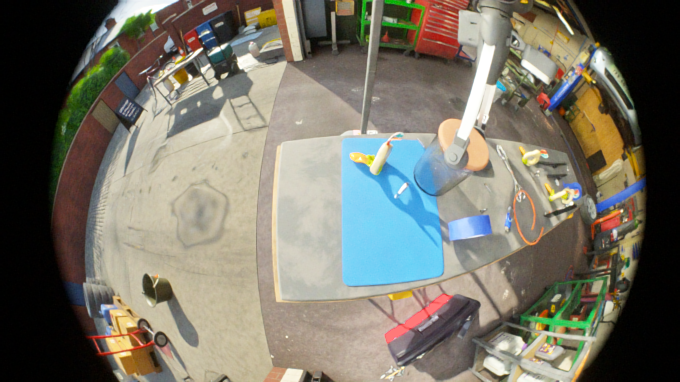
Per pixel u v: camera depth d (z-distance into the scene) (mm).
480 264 300
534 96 2149
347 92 1528
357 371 714
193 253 965
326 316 873
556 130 1746
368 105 868
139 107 1587
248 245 1019
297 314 871
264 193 1151
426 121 1408
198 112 1542
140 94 2786
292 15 1169
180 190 1155
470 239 322
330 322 859
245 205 1117
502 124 1499
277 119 1402
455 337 771
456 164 202
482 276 928
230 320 810
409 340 592
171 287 823
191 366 524
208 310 813
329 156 391
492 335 655
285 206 349
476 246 316
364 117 961
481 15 76
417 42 1621
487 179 377
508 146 427
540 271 863
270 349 756
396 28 1732
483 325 776
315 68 1720
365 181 366
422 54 1999
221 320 799
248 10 2375
